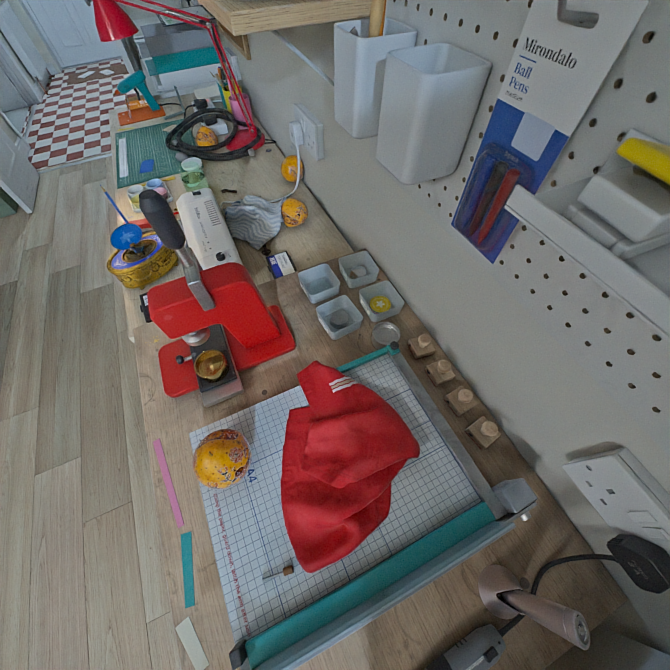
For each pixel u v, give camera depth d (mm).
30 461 1208
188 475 472
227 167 1031
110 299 1668
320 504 387
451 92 270
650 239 169
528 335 386
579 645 248
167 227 329
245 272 455
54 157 2548
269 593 356
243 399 539
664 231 164
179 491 460
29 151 2621
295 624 328
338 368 503
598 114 216
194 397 542
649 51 179
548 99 206
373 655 361
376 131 402
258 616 345
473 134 319
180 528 434
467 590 394
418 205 494
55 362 1456
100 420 1299
